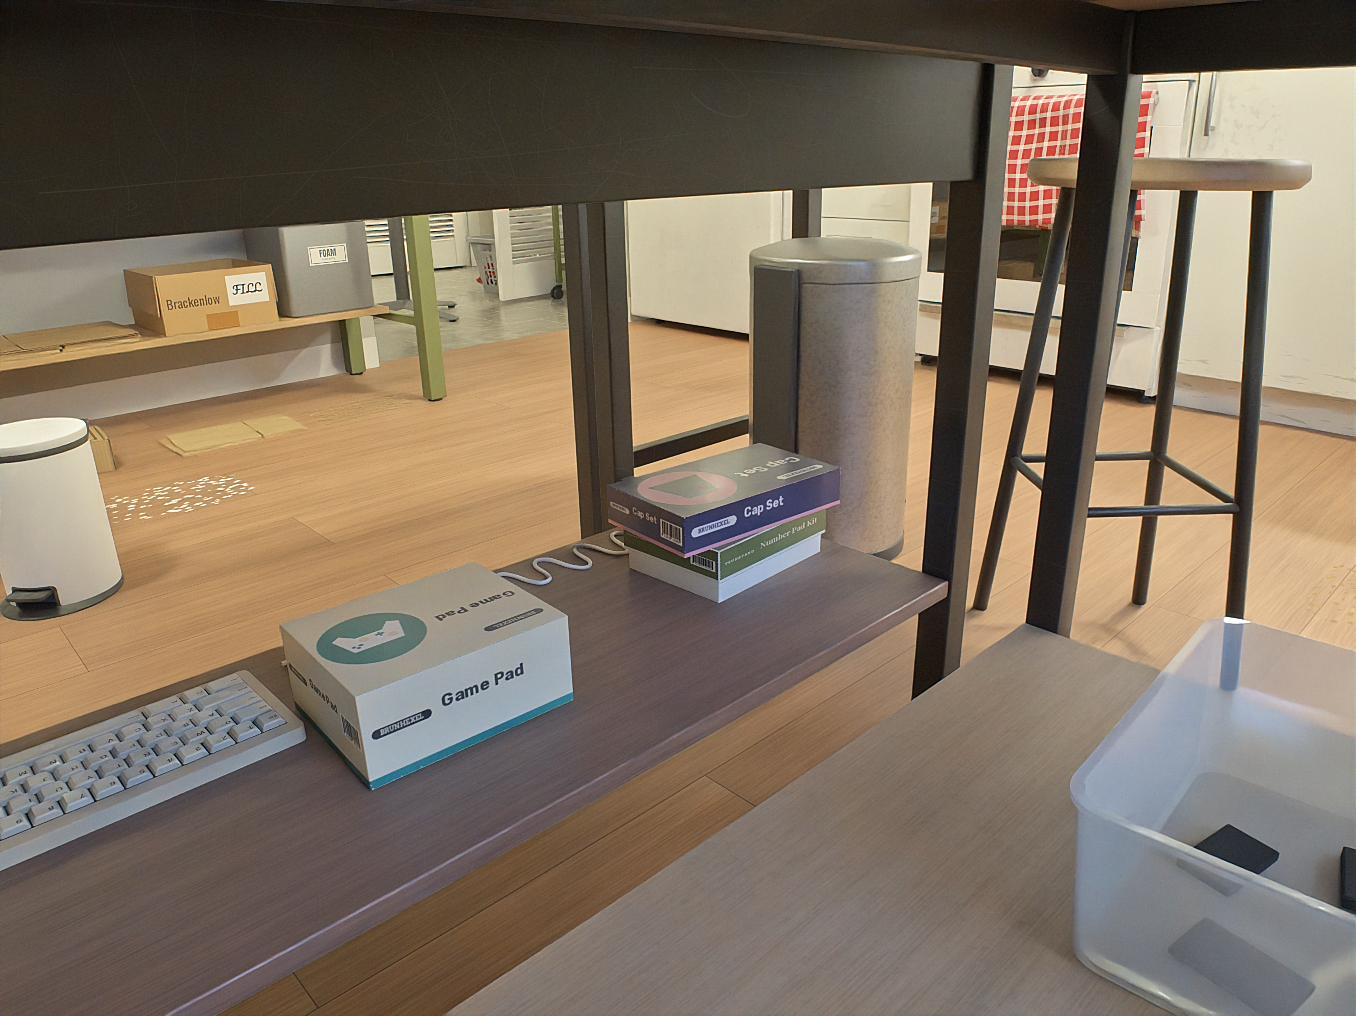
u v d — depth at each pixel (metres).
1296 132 2.074
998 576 1.522
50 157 0.355
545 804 0.625
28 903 0.540
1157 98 2.184
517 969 0.508
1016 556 1.594
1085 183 0.730
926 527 0.939
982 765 0.670
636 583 0.943
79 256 2.463
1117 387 2.547
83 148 0.362
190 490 1.998
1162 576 1.507
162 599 1.499
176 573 1.594
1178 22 0.657
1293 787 0.634
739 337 3.482
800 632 0.841
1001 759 0.676
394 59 0.439
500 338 3.563
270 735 0.683
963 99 0.764
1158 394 1.283
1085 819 0.612
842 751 0.690
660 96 0.552
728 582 0.901
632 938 0.528
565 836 0.962
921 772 0.664
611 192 0.545
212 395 2.788
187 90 0.382
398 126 0.448
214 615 1.443
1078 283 0.755
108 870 0.567
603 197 0.542
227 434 2.359
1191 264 2.312
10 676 1.275
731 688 0.756
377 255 5.484
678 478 0.949
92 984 0.485
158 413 2.624
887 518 1.547
